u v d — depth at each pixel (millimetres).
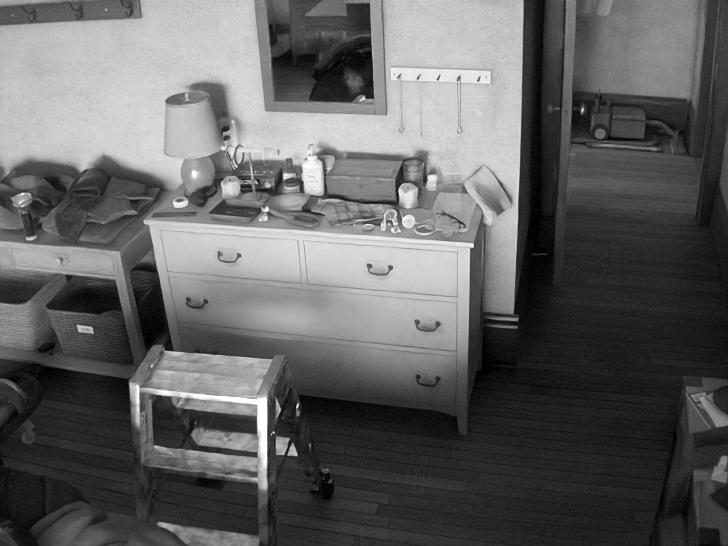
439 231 2932
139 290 3800
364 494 3013
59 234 3217
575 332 3855
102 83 3484
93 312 3886
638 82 5997
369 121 3270
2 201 3381
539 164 4815
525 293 4012
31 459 3234
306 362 3293
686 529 2057
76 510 1951
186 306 3312
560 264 4144
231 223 3073
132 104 3497
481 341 3546
